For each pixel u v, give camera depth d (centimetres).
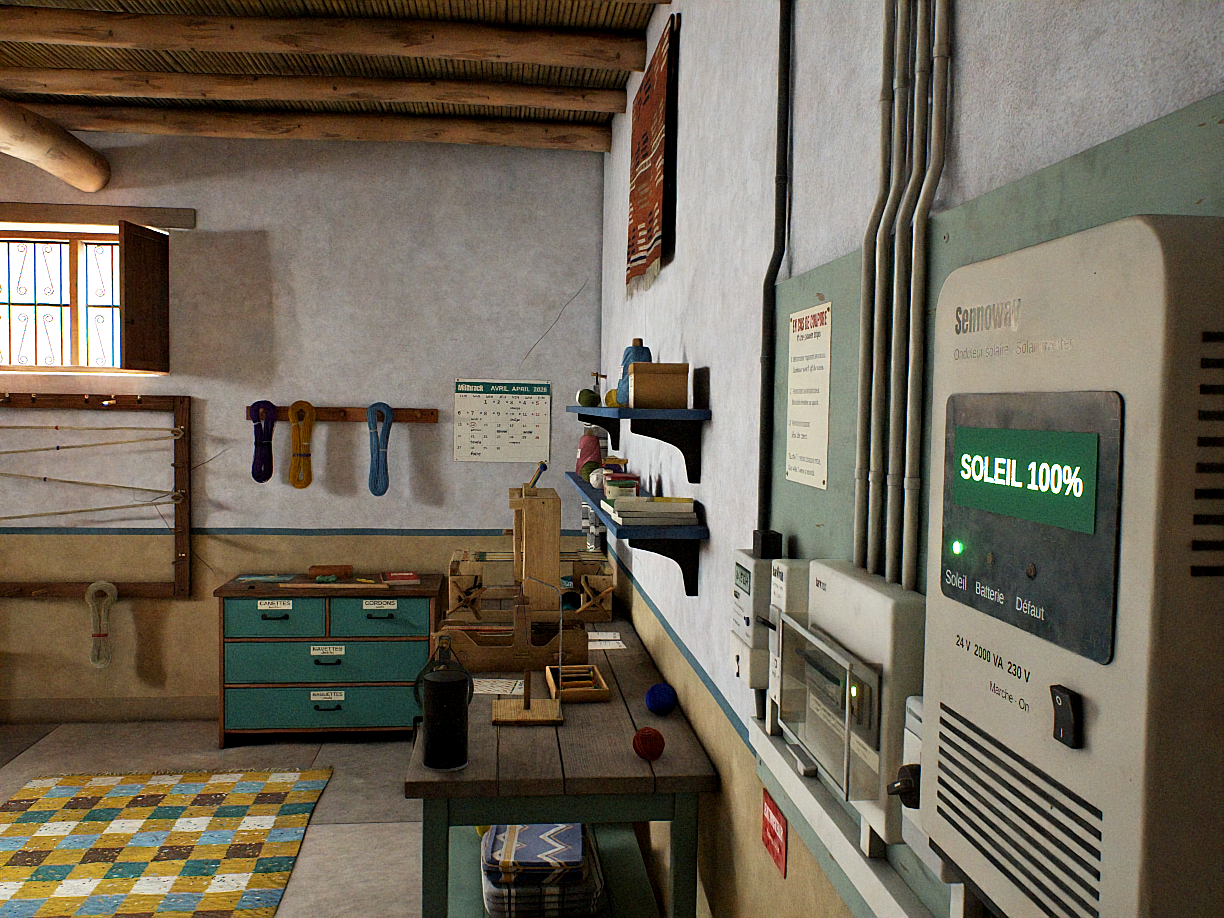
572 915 275.0
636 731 253.1
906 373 117.9
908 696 107.7
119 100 450.3
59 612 491.3
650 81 325.1
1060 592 63.6
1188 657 55.0
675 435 248.1
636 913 277.2
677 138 289.2
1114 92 81.5
